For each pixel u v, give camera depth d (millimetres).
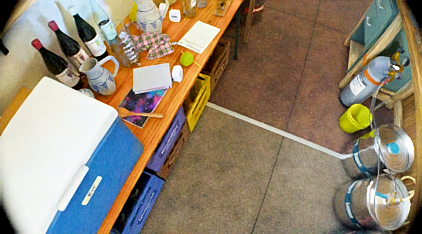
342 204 1283
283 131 1664
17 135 477
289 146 1609
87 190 526
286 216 1384
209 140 1631
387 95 1699
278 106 1768
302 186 1473
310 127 1681
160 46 1002
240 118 1715
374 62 1342
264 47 2071
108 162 582
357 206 1132
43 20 770
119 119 567
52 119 498
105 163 568
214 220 1377
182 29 1103
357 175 1409
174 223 1367
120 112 864
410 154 1200
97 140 495
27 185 422
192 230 1348
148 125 852
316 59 2008
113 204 714
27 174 434
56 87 543
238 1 1216
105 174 589
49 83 550
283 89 1845
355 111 1644
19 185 421
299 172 1519
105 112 507
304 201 1426
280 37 2138
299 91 1837
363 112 1590
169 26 1115
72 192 444
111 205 702
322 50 2065
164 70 971
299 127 1681
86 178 504
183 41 1056
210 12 1167
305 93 1828
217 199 1438
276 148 1602
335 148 1599
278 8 2359
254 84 1869
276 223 1365
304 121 1705
